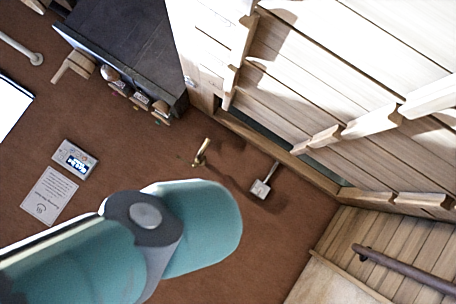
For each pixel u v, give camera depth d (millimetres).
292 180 1969
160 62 1673
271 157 1978
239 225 83
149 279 66
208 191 81
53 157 1912
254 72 878
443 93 447
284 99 925
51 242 54
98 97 1978
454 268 951
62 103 1967
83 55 1751
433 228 1128
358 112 728
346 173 1230
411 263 1122
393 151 803
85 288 51
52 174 1922
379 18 444
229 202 82
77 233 57
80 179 1927
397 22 431
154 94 1669
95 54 1648
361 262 1400
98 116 1966
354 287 1361
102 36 1676
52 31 2008
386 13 429
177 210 72
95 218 62
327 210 1958
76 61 1743
